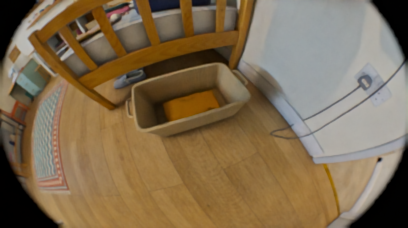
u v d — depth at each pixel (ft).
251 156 1.580
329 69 0.838
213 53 2.988
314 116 1.301
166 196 1.228
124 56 1.277
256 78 2.184
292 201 1.009
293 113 1.666
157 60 1.606
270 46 1.498
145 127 1.315
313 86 1.162
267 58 1.706
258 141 1.708
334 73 0.795
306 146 1.529
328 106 1.026
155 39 1.282
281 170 1.397
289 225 0.641
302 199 0.980
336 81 0.809
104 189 1.136
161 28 1.248
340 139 0.885
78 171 1.220
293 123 1.725
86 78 1.190
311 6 0.518
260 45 1.669
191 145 1.707
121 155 1.565
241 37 1.742
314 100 1.225
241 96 1.541
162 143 1.719
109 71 1.341
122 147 1.647
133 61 1.419
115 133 1.783
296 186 1.177
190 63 2.749
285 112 1.833
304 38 0.921
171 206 1.125
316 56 0.919
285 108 1.798
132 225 0.745
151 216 0.961
